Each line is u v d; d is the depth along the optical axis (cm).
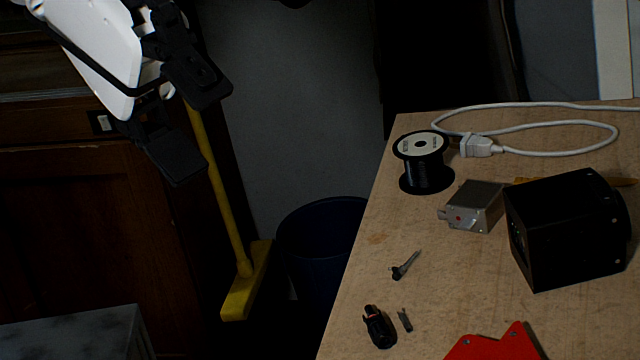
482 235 114.2
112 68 78.7
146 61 78.6
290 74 256.9
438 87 248.7
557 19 235.8
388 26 229.9
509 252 110.9
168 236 238.8
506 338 97.3
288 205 276.5
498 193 115.0
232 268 266.2
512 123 132.4
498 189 115.5
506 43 223.7
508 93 237.3
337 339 104.6
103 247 245.5
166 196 233.5
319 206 270.4
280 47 253.8
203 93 74.0
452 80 247.5
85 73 82.6
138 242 242.5
